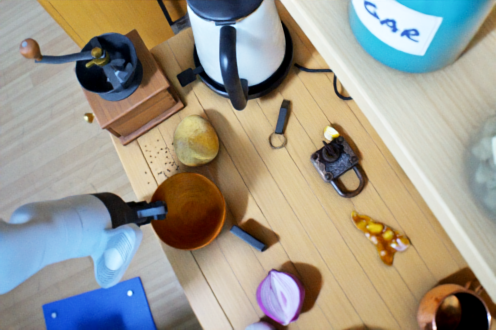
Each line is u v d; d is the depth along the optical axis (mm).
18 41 1957
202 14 567
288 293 542
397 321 545
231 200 660
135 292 1375
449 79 259
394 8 210
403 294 563
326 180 642
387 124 251
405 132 247
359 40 269
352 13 264
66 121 1731
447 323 533
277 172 675
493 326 522
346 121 702
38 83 1833
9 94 1822
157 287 1391
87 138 1687
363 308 561
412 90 259
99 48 591
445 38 217
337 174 646
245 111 729
